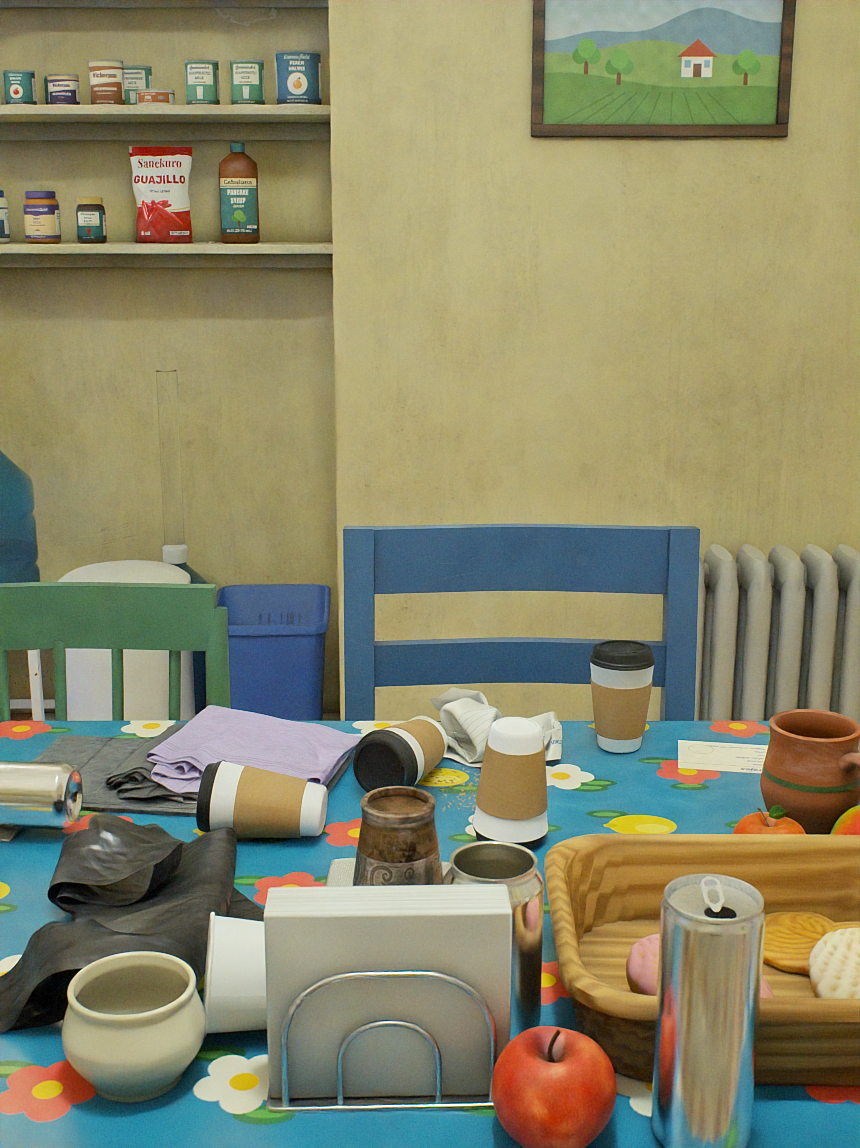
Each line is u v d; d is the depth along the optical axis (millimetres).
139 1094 846
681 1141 789
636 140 2626
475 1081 848
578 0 2558
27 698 3722
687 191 2650
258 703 3108
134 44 3305
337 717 3690
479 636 2874
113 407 3524
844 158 2635
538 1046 813
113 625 1613
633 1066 868
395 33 2578
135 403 3522
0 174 3380
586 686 2902
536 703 2911
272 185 3387
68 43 3305
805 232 2669
